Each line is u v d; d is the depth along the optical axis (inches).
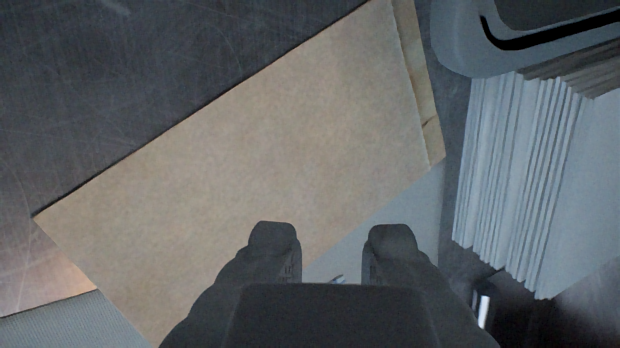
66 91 9.99
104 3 9.74
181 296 13.31
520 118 14.83
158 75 10.81
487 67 10.35
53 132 10.16
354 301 3.48
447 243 18.97
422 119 15.57
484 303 20.72
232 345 3.03
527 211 15.82
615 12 11.94
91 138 10.60
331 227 15.11
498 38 10.18
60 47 9.64
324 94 13.00
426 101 15.34
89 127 10.49
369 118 14.10
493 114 16.06
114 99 10.53
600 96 13.07
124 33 10.13
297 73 12.44
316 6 12.15
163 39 10.57
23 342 11.56
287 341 3.06
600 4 11.93
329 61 12.77
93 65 10.06
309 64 12.52
